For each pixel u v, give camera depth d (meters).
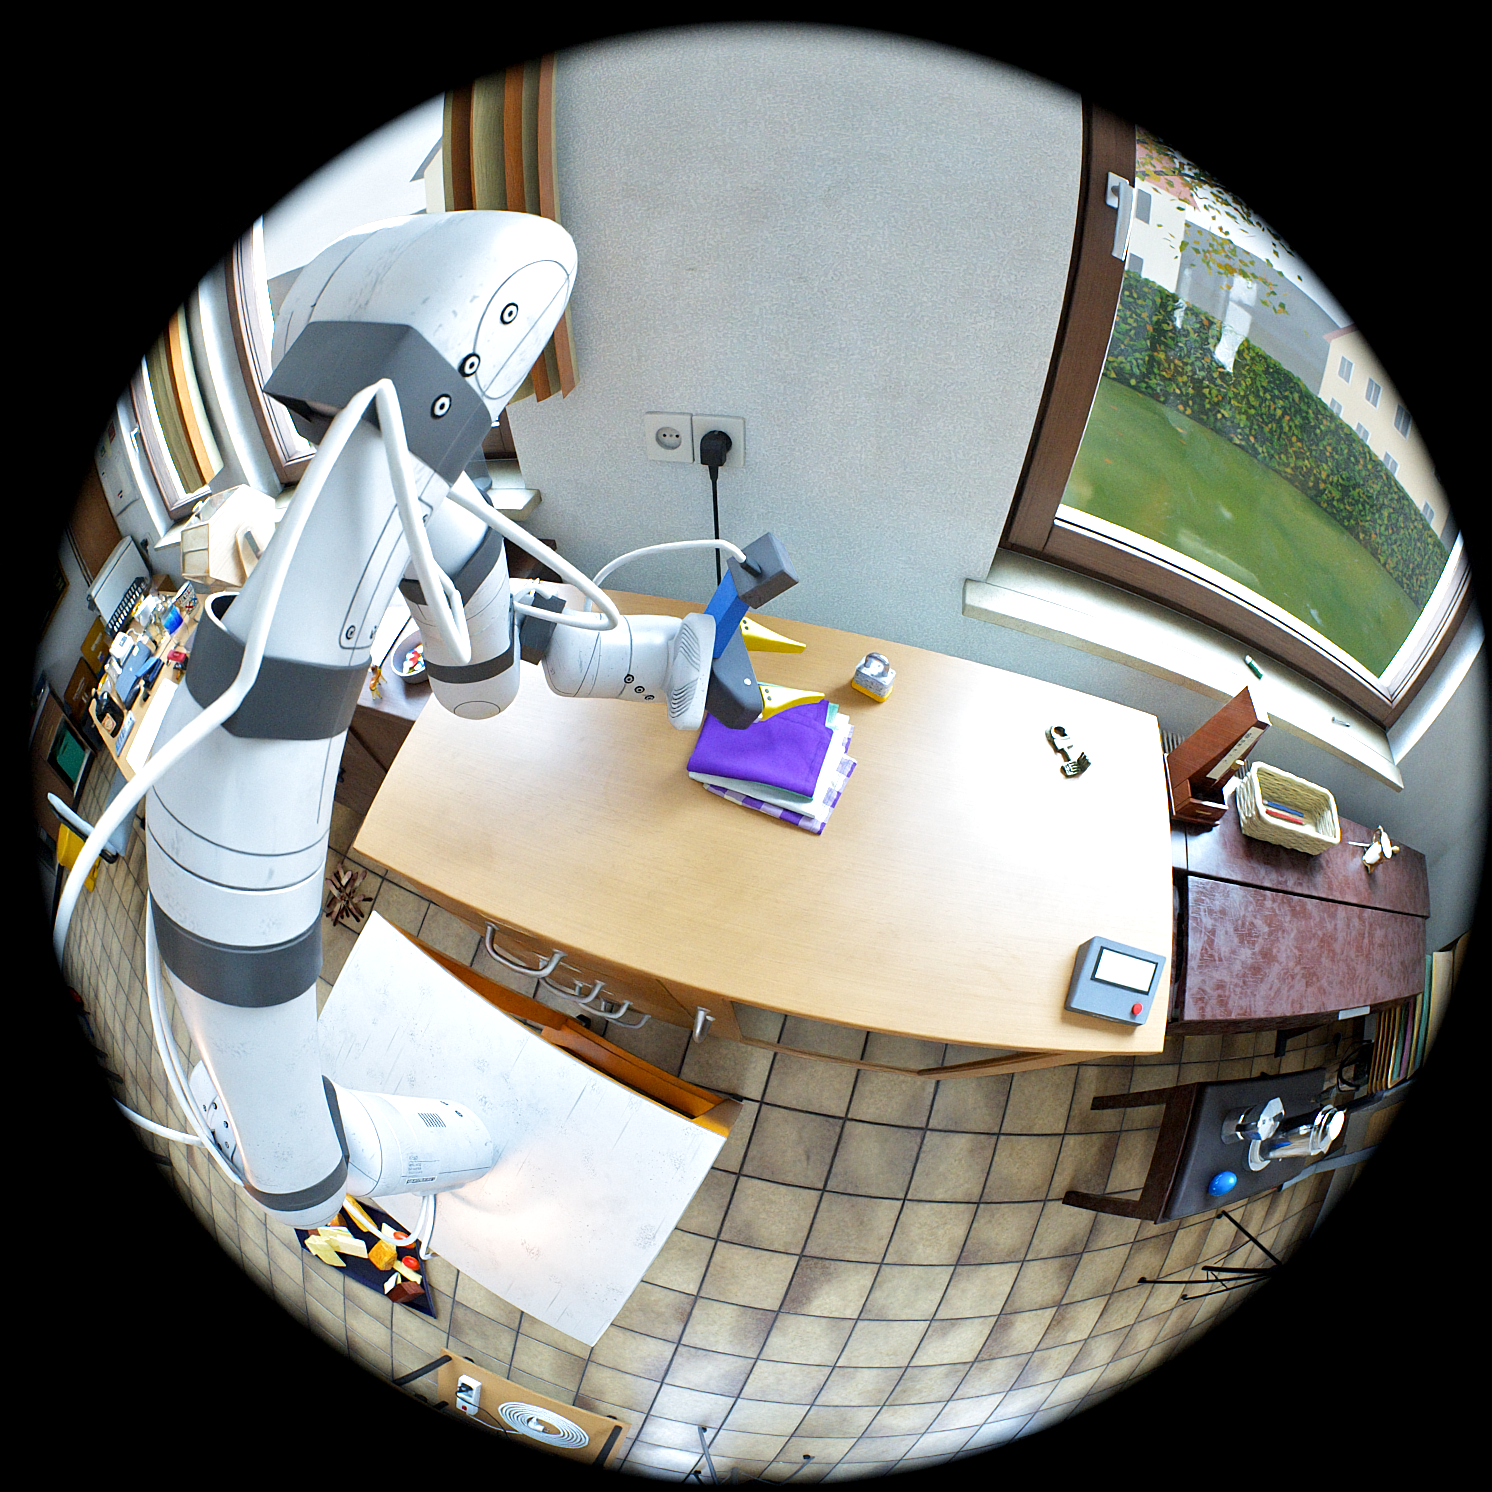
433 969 0.499
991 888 0.534
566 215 0.415
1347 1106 0.481
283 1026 0.138
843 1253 0.958
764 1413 0.598
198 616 1.088
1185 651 0.745
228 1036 0.112
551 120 0.238
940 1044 0.894
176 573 1.365
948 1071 0.915
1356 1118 0.641
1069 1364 0.556
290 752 0.127
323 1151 0.159
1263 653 0.766
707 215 0.416
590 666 0.437
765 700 0.524
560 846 0.554
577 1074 0.456
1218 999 0.549
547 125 0.240
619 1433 0.426
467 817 0.567
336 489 0.106
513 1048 0.464
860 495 0.734
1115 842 0.555
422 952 0.511
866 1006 0.477
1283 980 0.541
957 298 0.451
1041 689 0.665
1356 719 0.696
